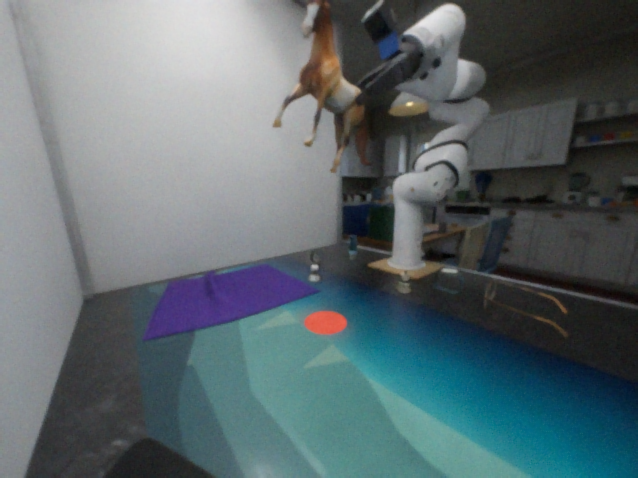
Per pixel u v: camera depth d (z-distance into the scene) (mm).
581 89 2894
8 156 339
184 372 364
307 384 337
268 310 550
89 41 580
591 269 2662
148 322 507
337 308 553
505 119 3238
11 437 225
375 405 302
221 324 495
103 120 617
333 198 1172
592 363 369
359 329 468
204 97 753
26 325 295
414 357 387
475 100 727
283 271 817
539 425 273
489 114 3617
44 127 544
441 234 2015
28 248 345
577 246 2713
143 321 512
